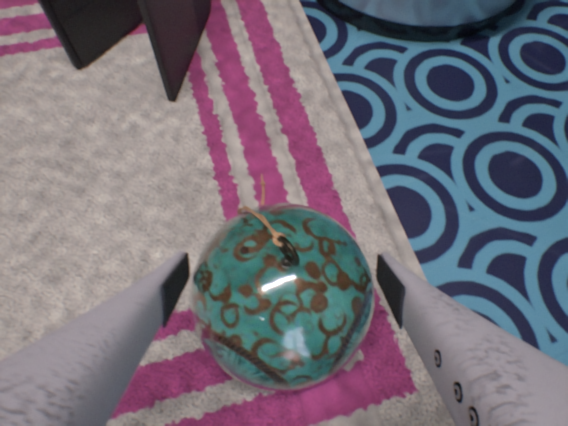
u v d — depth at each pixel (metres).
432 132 0.270
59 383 0.079
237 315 0.140
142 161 0.246
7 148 0.246
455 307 0.112
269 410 0.189
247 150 0.253
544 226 0.243
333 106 0.271
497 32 0.317
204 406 0.189
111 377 0.092
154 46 0.226
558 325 0.217
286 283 0.139
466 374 0.087
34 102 0.262
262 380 0.148
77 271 0.214
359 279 0.152
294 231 0.150
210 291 0.148
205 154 0.250
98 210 0.230
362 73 0.291
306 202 0.238
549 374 0.081
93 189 0.236
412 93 0.285
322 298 0.140
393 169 0.256
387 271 0.147
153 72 0.278
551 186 0.256
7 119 0.255
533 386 0.077
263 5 0.313
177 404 0.189
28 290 0.209
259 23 0.304
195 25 0.277
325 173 0.248
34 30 0.290
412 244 0.234
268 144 0.255
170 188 0.239
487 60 0.303
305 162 0.251
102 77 0.274
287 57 0.289
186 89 0.272
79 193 0.234
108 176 0.240
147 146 0.251
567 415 0.070
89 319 0.103
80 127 0.255
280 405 0.190
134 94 0.268
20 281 0.211
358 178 0.247
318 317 0.140
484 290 0.224
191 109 0.265
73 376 0.082
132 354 0.105
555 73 0.300
